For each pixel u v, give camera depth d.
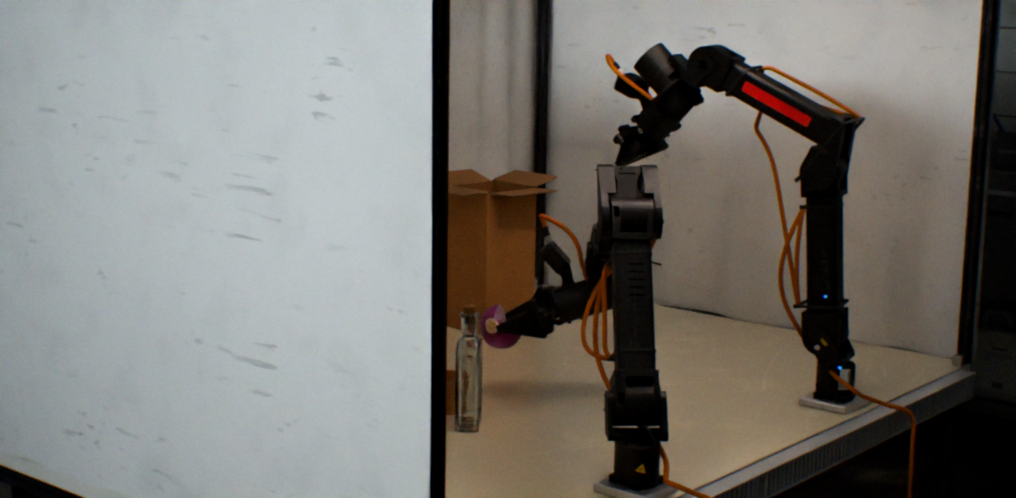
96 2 1.906
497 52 3.202
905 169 2.802
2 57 2.053
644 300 2.080
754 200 3.014
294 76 1.693
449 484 2.074
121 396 1.994
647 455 2.021
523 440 2.270
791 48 2.918
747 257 3.040
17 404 2.150
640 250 2.103
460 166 3.169
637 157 2.573
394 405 1.649
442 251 1.614
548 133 3.329
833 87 2.884
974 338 2.768
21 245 2.087
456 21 3.102
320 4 1.645
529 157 3.331
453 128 3.137
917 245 2.815
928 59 2.751
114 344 1.986
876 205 2.845
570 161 3.298
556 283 3.366
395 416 1.651
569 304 2.411
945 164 2.751
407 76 1.578
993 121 5.296
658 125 2.533
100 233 1.968
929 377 2.654
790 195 2.964
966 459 4.911
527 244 2.931
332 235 1.678
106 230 1.961
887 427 2.455
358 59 1.613
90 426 2.032
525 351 2.792
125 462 2.010
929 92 2.760
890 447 5.023
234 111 1.761
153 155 1.867
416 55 1.569
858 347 2.858
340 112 1.643
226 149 1.777
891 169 2.815
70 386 2.042
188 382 1.883
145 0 1.835
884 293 2.857
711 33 3.037
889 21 2.789
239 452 1.831
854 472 4.768
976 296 2.754
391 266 1.624
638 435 2.025
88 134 1.952
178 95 1.817
